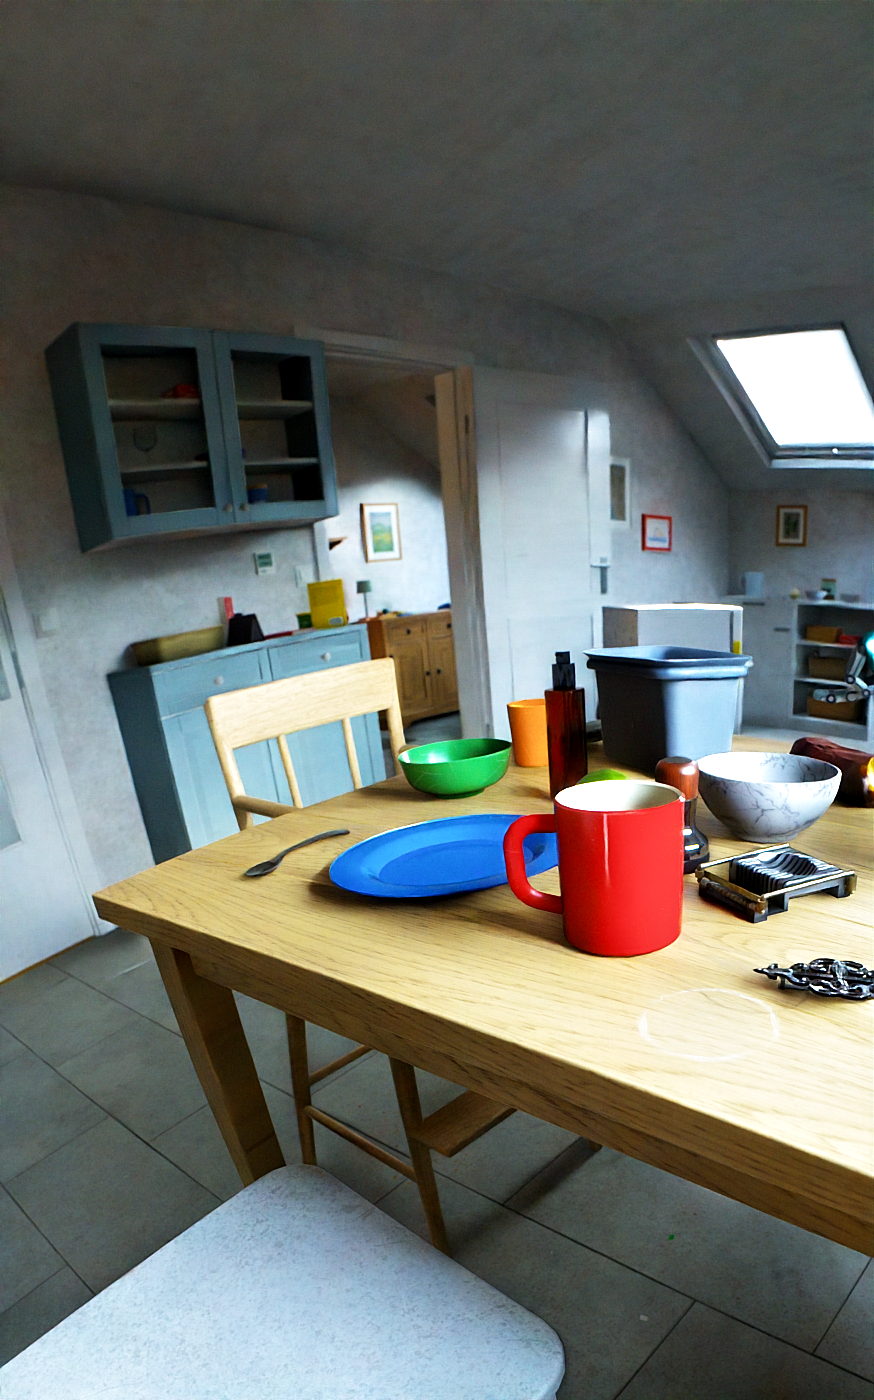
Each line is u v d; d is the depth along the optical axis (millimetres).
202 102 1069
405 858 665
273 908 605
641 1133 493
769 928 548
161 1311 650
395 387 3860
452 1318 655
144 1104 1683
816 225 1967
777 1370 1152
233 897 633
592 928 499
